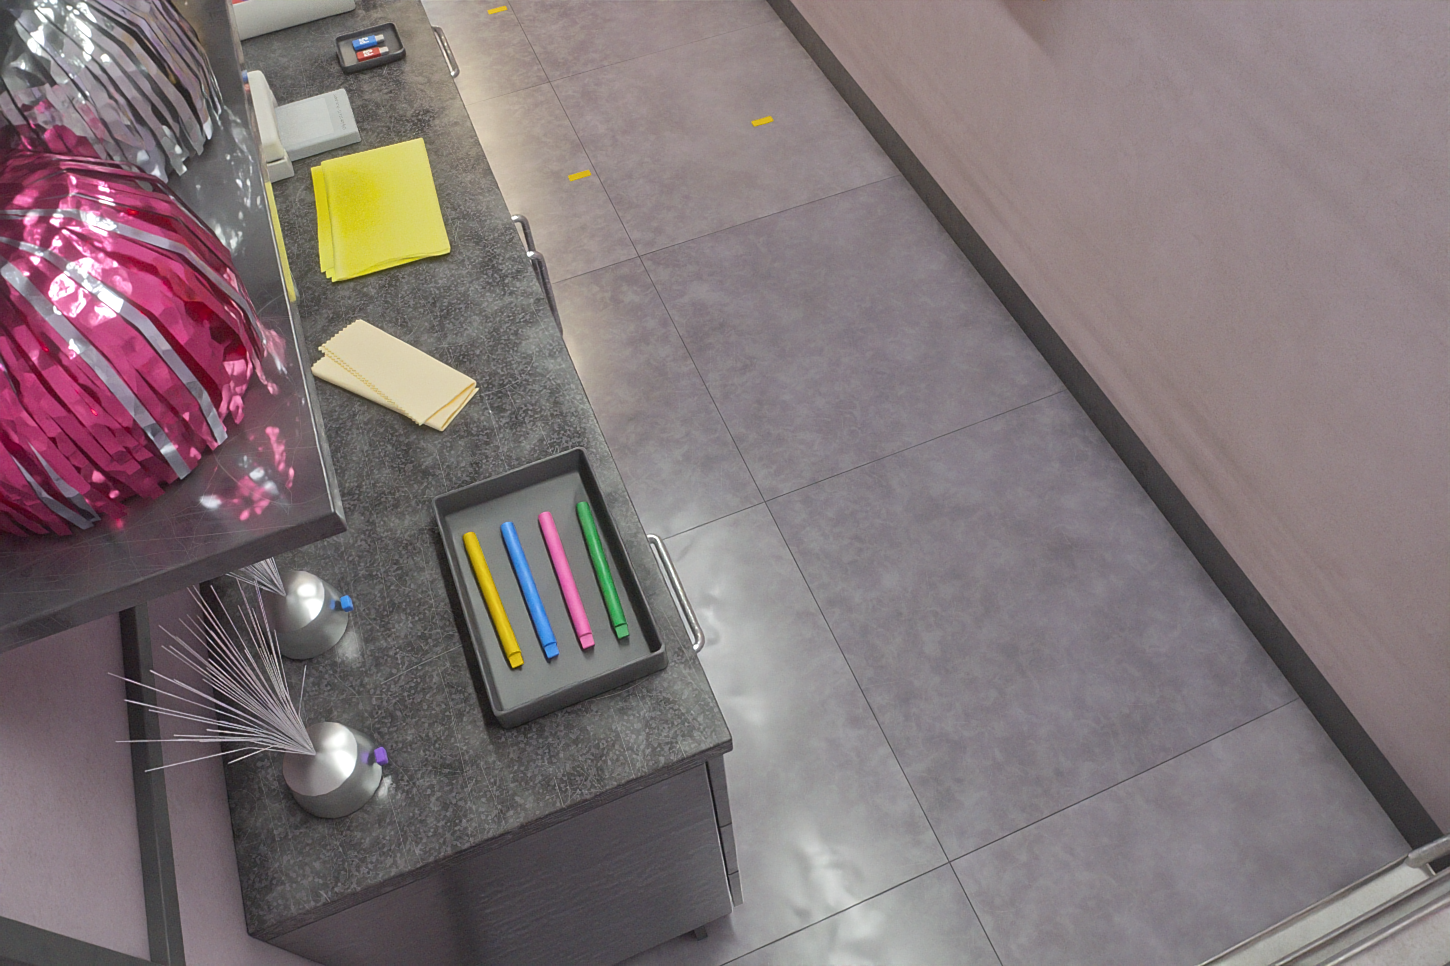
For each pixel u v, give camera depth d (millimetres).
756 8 3153
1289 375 1621
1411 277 1342
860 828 1773
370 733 964
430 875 924
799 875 1734
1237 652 1924
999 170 2237
